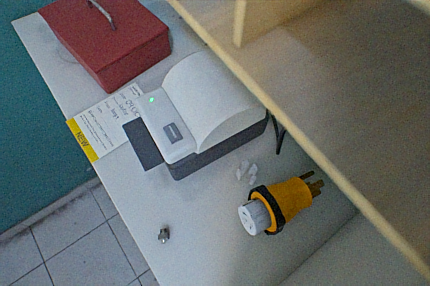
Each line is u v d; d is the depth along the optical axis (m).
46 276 1.191
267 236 0.430
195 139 0.392
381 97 0.172
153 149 0.417
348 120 0.164
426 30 0.200
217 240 0.425
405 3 0.212
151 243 0.420
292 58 0.184
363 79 0.178
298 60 0.183
